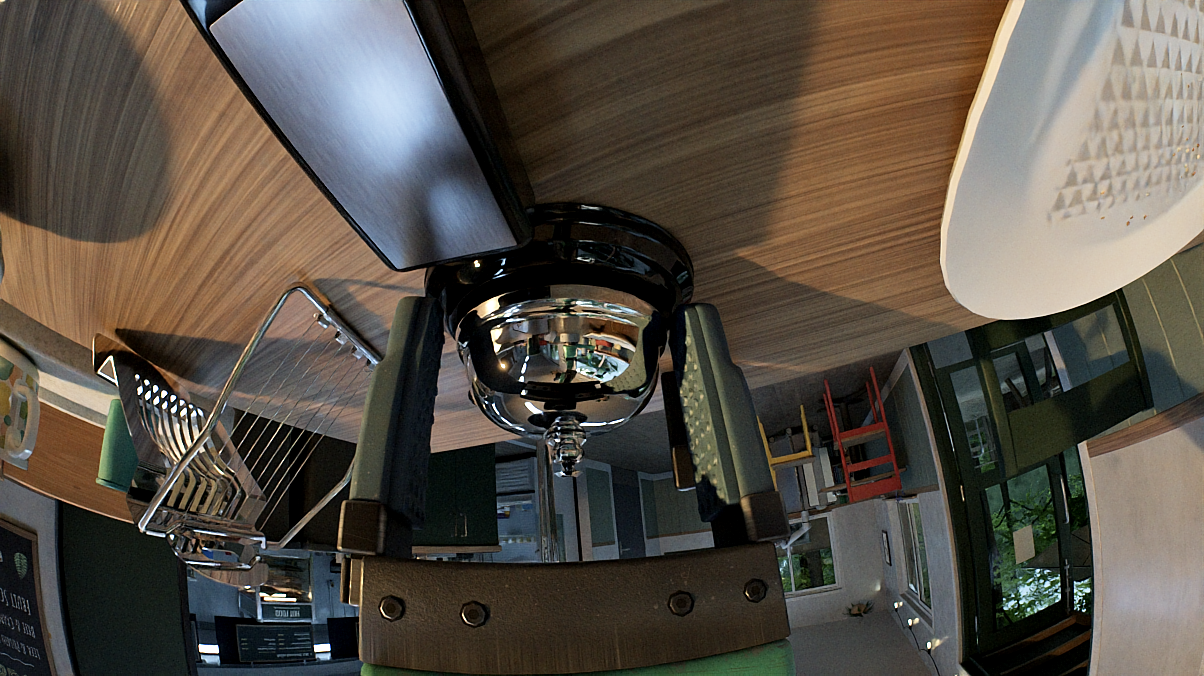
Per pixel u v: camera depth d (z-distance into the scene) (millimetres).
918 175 94
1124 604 368
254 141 65
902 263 136
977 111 53
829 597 4574
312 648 3029
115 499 332
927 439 2238
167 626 846
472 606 61
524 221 82
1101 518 560
